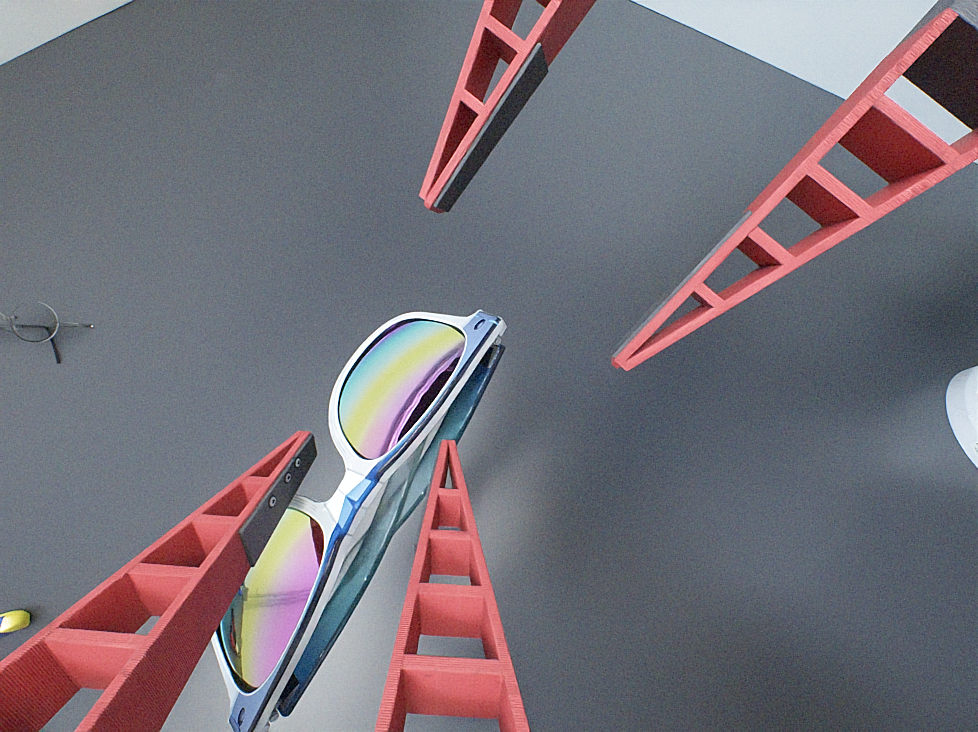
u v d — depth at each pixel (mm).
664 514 354
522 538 334
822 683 314
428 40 589
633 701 297
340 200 453
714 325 440
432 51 580
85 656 75
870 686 317
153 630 76
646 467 369
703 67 640
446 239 447
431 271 428
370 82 539
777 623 328
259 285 400
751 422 398
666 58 638
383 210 454
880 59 594
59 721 257
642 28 666
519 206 478
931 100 597
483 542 330
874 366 442
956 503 388
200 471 328
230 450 336
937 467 401
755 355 430
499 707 78
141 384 350
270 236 425
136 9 551
